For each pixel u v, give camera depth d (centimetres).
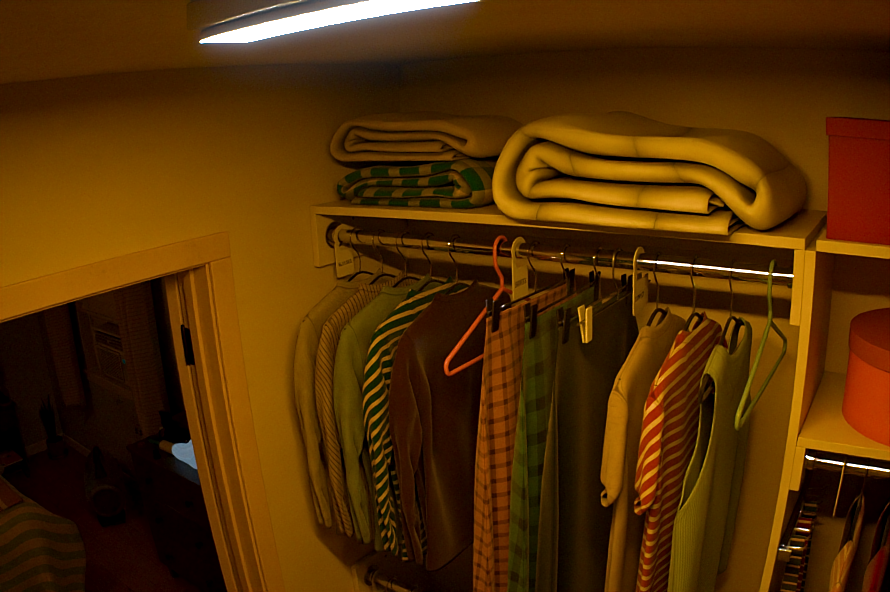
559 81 166.1
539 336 135.2
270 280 163.9
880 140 99.2
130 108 127.4
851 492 146.1
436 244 157.5
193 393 163.8
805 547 121.7
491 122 159.0
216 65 140.2
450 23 103.3
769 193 107.5
